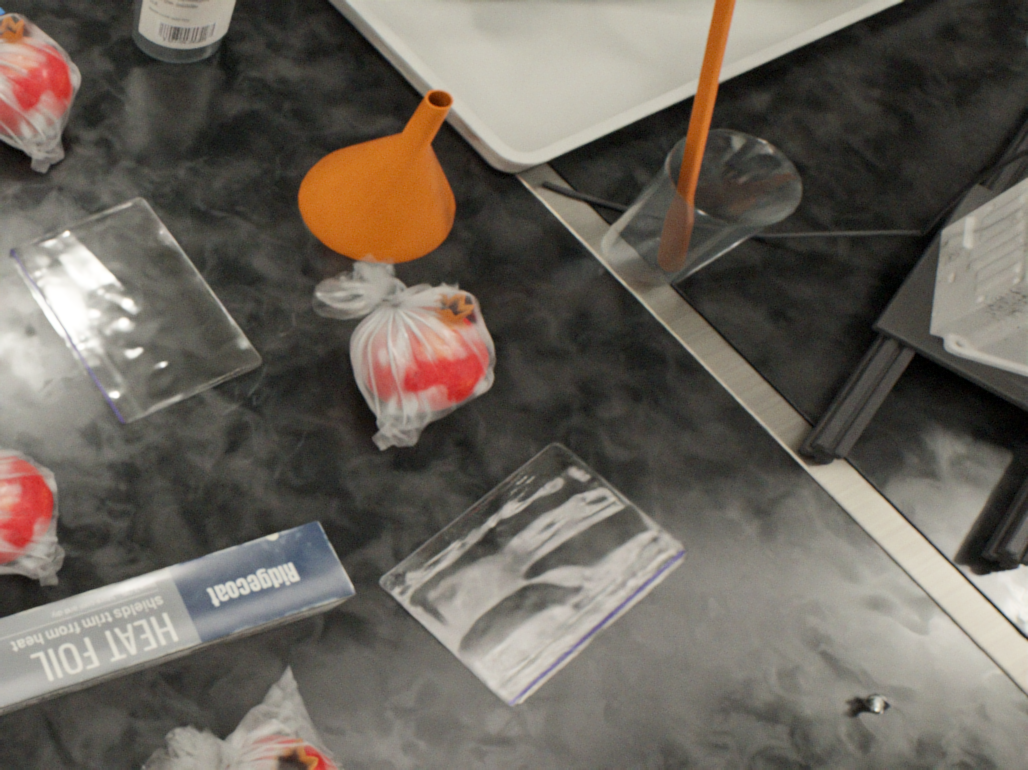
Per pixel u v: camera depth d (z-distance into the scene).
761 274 0.764
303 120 0.817
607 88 0.826
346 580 0.616
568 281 0.760
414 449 0.708
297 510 0.690
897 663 0.653
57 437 0.710
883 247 0.773
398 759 0.629
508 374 0.730
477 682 0.647
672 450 0.709
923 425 0.717
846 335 0.744
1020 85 0.834
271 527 0.686
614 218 0.782
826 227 0.780
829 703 0.643
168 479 0.698
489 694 0.644
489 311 0.750
